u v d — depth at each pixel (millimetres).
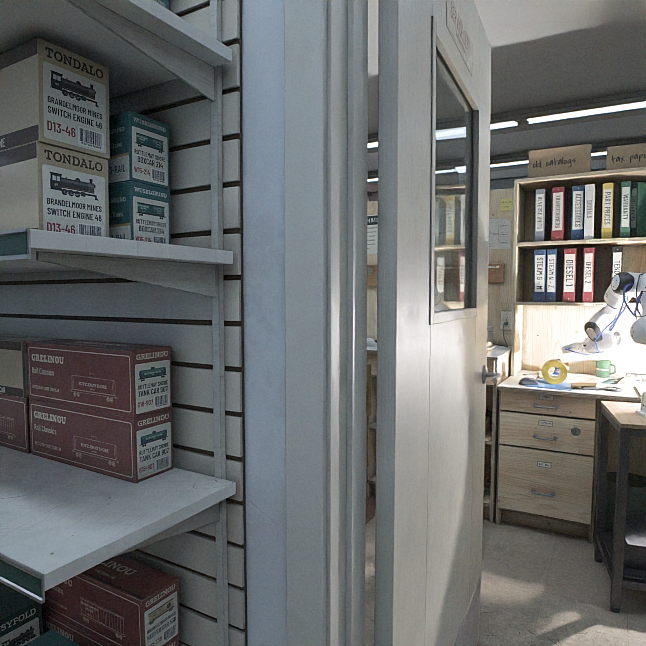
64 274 1069
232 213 836
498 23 2818
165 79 870
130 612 858
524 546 2482
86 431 893
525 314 3181
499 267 3225
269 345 830
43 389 949
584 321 3017
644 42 2999
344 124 784
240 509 860
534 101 3968
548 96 3863
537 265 2875
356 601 849
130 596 856
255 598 873
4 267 913
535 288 2886
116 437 853
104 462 873
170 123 895
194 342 893
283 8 784
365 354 875
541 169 2851
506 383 2715
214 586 900
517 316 3006
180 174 889
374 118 4387
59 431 934
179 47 756
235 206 832
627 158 2642
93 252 603
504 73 3467
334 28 748
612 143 4978
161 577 915
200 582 917
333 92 751
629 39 2967
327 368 773
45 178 700
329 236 760
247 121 829
